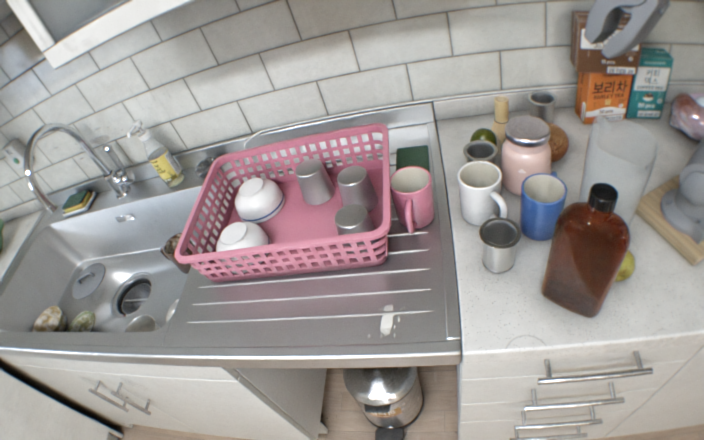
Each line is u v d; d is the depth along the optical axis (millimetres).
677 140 611
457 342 545
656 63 568
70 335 827
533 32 655
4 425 1076
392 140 870
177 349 698
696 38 544
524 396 730
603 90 644
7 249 1233
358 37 739
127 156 1079
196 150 1026
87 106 940
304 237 765
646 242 523
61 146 1063
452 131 823
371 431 1331
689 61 589
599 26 389
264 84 857
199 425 1284
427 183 665
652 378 616
